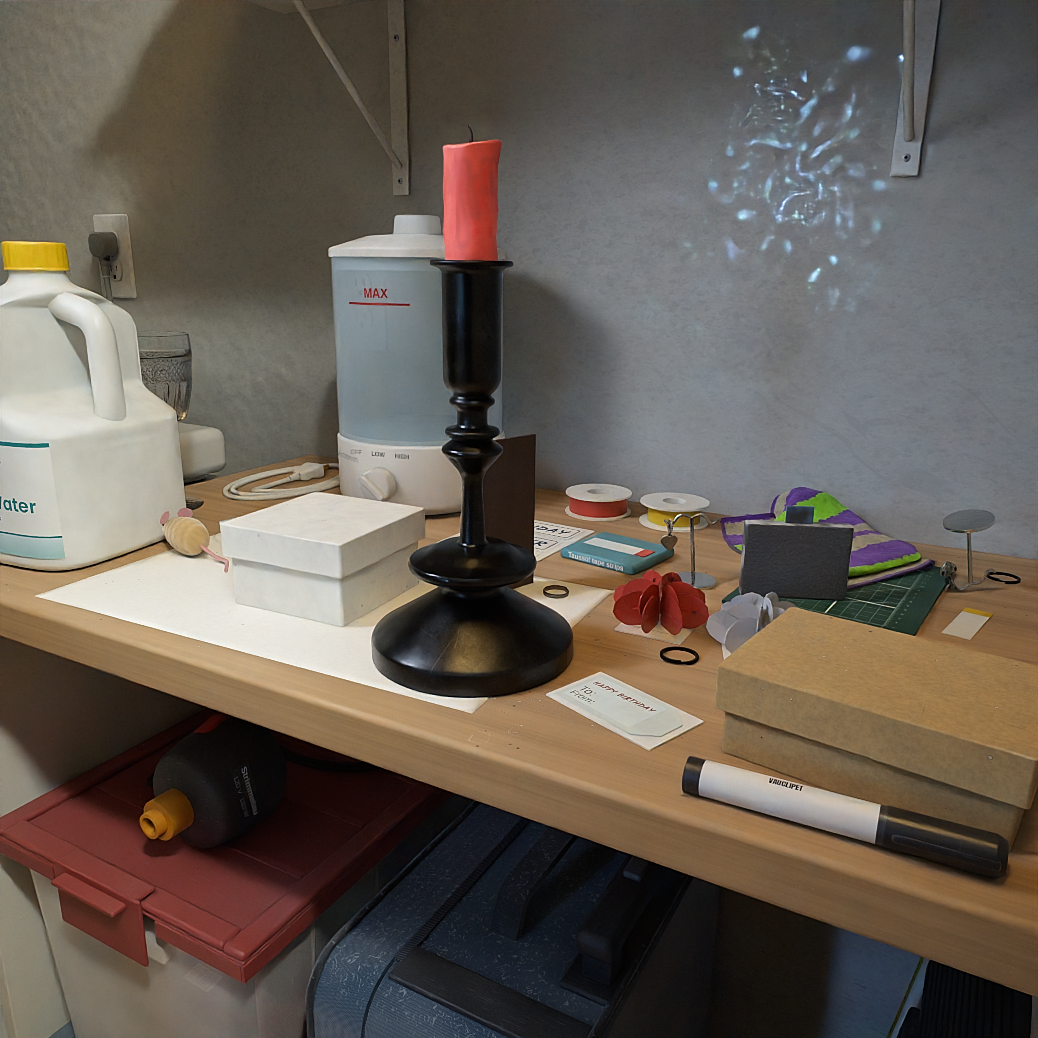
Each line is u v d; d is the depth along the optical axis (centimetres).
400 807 83.6
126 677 58.9
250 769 77.1
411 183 98.7
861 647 46.0
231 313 117.0
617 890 67.5
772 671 43.1
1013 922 33.9
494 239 48.9
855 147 76.2
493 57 90.4
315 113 102.8
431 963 66.4
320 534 60.1
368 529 61.4
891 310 77.8
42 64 123.3
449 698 50.5
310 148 104.3
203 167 113.3
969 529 65.4
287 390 115.4
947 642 59.1
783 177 79.6
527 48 88.4
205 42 108.2
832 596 65.2
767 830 39.0
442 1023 62.3
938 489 79.4
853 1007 96.3
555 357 95.1
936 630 61.0
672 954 74.4
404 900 73.8
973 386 76.1
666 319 88.0
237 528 61.7
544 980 65.2
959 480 78.4
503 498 65.0
